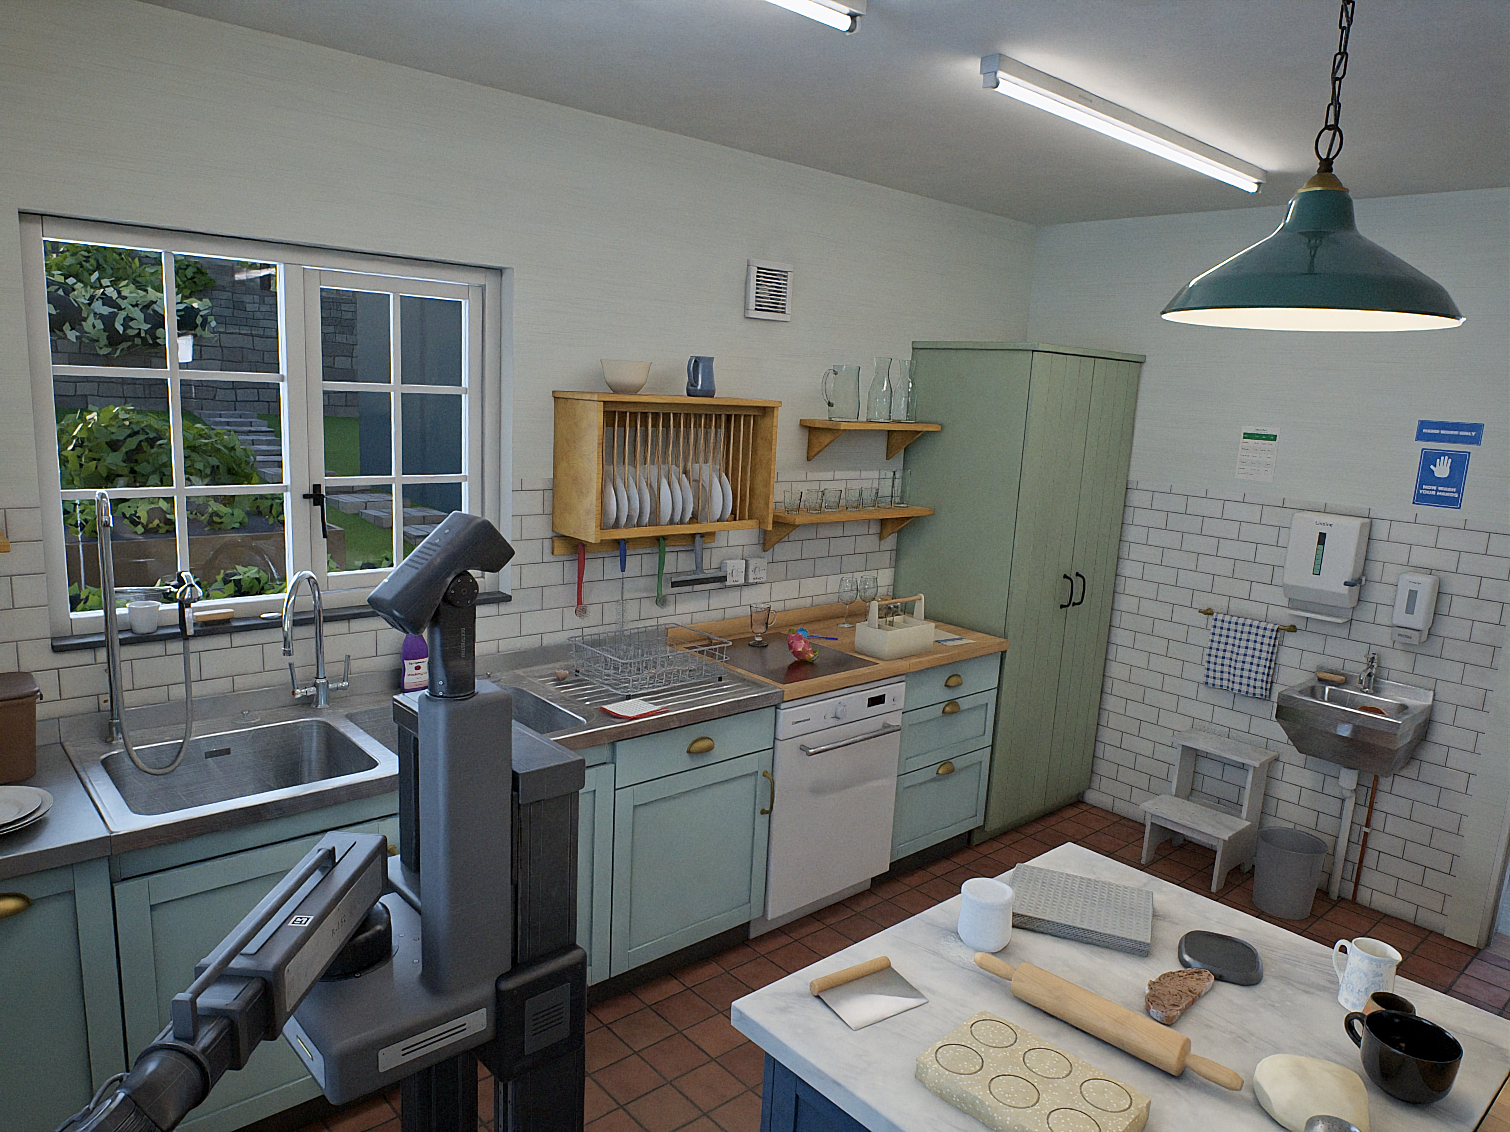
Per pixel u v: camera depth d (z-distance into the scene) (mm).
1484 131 2698
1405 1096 1369
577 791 1498
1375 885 3803
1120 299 4359
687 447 3433
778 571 3916
